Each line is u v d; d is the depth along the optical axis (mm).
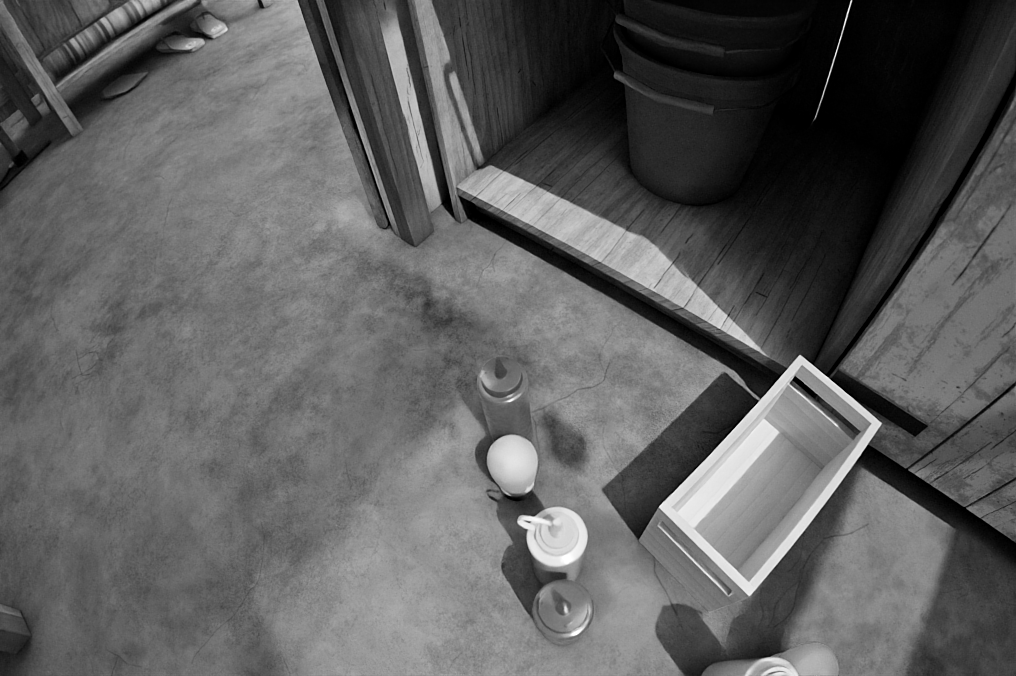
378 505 703
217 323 910
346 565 662
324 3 604
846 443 581
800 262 741
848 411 552
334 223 1012
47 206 1234
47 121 1568
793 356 660
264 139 1214
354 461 742
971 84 339
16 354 940
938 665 486
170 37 1719
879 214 770
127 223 1118
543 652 581
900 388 501
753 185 837
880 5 686
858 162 850
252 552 680
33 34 1445
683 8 547
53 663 593
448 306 872
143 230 1092
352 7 595
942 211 393
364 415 780
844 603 556
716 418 717
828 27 742
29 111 1543
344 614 626
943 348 429
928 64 692
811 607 562
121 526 713
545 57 901
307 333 874
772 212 800
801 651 450
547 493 689
